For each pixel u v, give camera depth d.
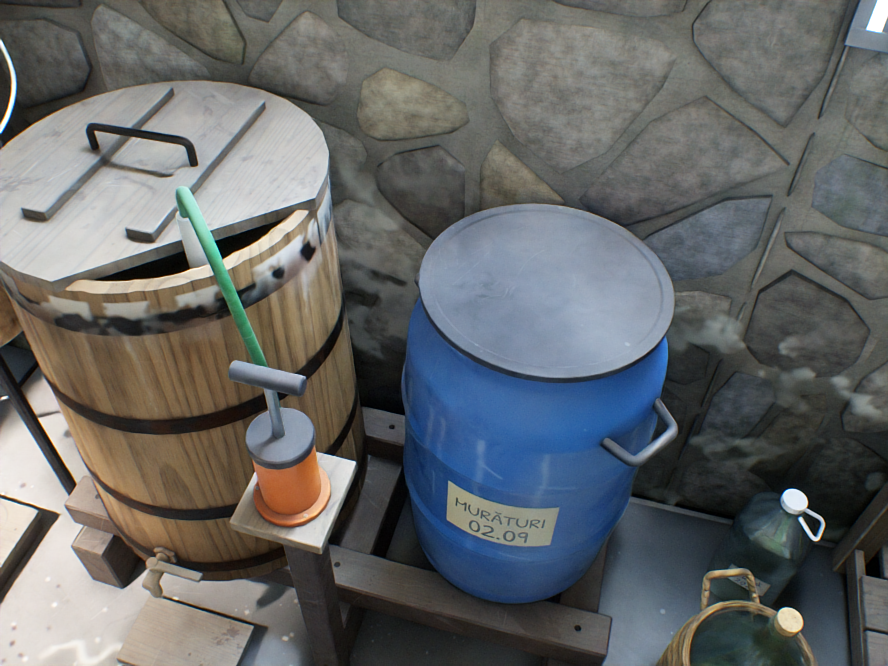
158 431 1.105
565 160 1.238
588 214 1.175
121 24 1.273
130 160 1.084
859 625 1.499
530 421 1.010
